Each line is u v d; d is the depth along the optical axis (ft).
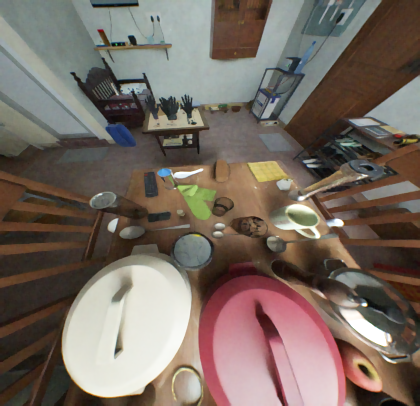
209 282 0.996
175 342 0.596
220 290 0.753
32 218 3.049
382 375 0.722
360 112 3.653
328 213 1.900
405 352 0.639
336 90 4.184
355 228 3.482
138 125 5.866
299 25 5.125
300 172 4.794
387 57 3.063
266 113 6.660
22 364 2.073
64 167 5.232
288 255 1.098
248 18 5.098
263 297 0.700
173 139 5.384
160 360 0.557
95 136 5.840
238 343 0.598
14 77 3.656
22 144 5.531
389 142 2.705
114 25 5.027
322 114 4.691
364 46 3.419
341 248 1.123
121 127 4.971
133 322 0.611
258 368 0.551
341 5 3.727
